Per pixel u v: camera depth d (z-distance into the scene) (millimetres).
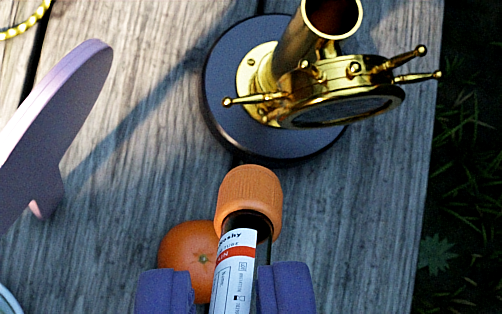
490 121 1370
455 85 1380
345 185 577
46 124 374
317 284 562
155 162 575
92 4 597
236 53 569
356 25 435
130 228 565
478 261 1319
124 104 583
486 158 1296
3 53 587
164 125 581
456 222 1331
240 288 194
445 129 1318
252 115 557
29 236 561
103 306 553
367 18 604
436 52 601
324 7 468
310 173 577
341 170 579
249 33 572
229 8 601
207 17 599
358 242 569
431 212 1332
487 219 1334
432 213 1332
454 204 1311
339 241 568
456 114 1369
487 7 1414
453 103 1373
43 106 348
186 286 182
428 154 584
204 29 597
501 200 1323
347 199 575
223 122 558
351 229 570
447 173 1347
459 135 1335
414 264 567
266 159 555
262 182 224
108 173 572
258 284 182
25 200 443
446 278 1311
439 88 1378
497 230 1331
